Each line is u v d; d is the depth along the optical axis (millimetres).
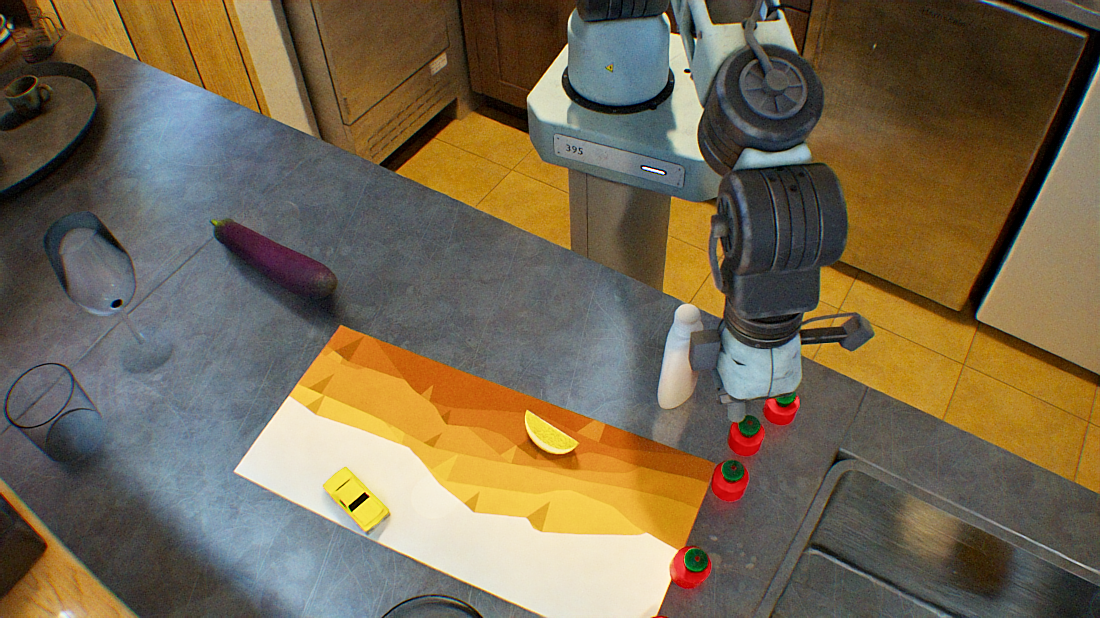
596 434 832
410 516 781
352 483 781
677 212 2277
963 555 794
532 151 2462
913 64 1598
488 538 765
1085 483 1694
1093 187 1531
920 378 1899
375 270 991
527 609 721
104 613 505
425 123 2405
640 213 1298
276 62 1974
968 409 1837
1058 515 750
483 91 2474
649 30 1071
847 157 1853
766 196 522
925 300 2049
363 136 2189
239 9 1803
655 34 1075
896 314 2024
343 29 1950
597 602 721
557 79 1180
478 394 868
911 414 835
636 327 922
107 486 811
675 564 721
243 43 1858
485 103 2622
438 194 1071
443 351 910
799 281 573
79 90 1274
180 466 826
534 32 2200
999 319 1902
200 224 1056
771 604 717
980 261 1824
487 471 810
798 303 579
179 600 732
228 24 1795
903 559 862
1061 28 1364
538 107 1139
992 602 820
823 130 1841
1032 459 1743
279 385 888
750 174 535
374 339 919
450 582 742
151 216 1071
